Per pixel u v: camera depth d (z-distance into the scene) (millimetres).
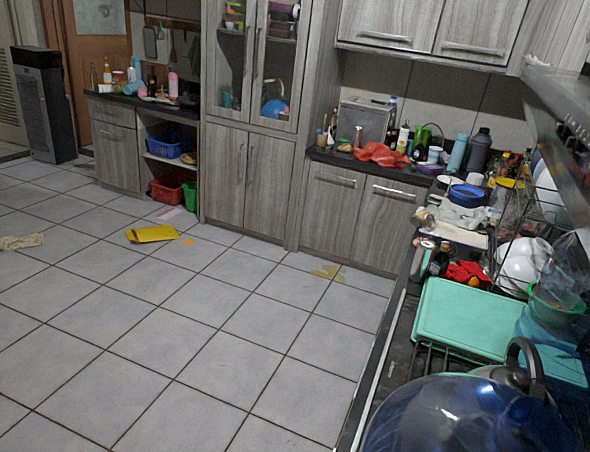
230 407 1860
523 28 2249
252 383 1992
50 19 3828
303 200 2894
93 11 4318
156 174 3604
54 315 2230
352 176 2685
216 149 2969
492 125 2813
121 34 4734
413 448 845
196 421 1778
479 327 1213
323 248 2996
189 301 2467
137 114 3187
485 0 2258
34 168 3870
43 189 3516
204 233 3196
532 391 763
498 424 809
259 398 1921
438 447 892
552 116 548
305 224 2968
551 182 1270
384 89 2971
